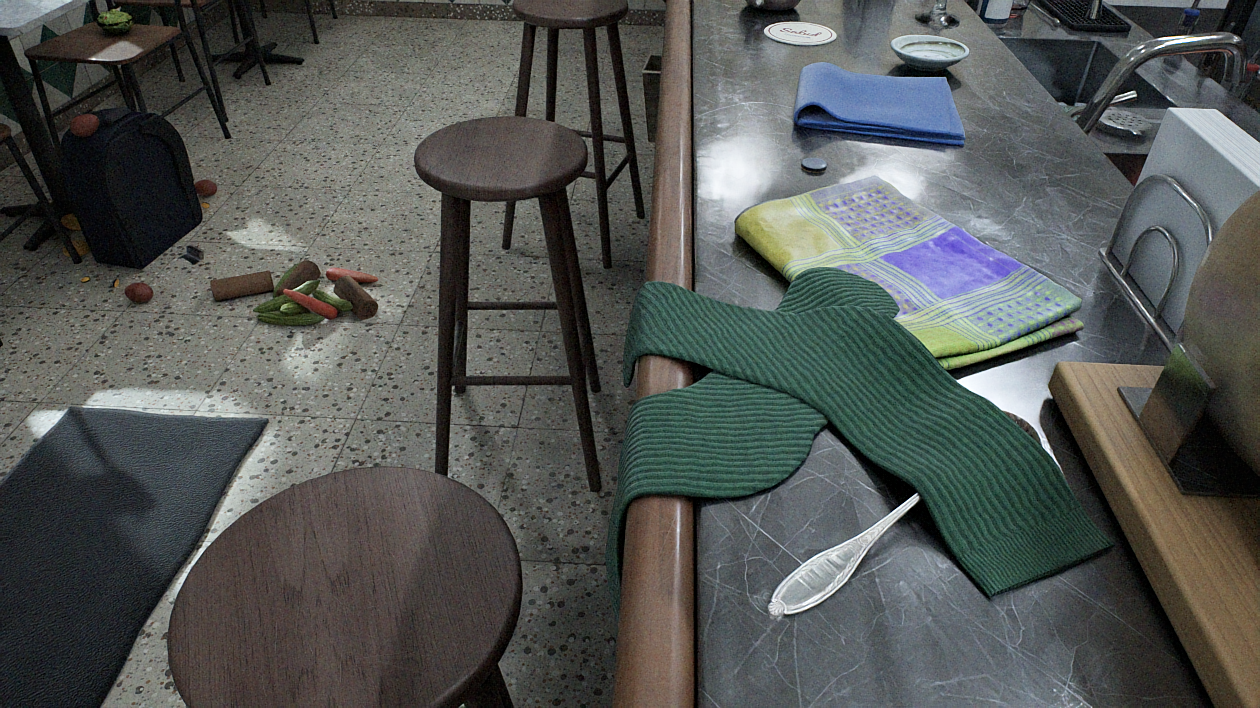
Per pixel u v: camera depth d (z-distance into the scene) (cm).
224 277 260.1
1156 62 158.0
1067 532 47.4
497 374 225.0
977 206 79.2
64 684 152.0
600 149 249.2
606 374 225.7
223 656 75.7
